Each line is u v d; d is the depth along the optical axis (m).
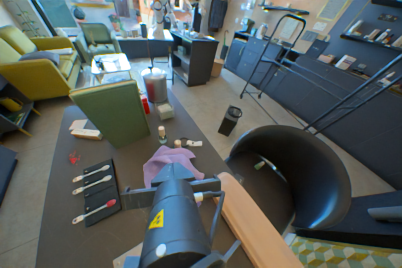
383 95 1.104
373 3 1.114
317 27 1.628
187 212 0.095
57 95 1.297
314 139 0.490
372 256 0.391
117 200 0.248
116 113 0.264
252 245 0.197
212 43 1.677
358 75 1.271
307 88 1.716
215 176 0.176
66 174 0.277
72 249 0.193
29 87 1.102
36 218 0.687
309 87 1.689
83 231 0.213
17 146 0.984
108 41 2.109
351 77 1.278
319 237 0.662
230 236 0.241
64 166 0.289
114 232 0.220
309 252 0.593
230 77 2.768
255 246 0.195
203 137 0.424
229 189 0.254
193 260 0.065
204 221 0.255
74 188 0.260
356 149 1.423
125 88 0.235
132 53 2.715
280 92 2.094
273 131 0.576
